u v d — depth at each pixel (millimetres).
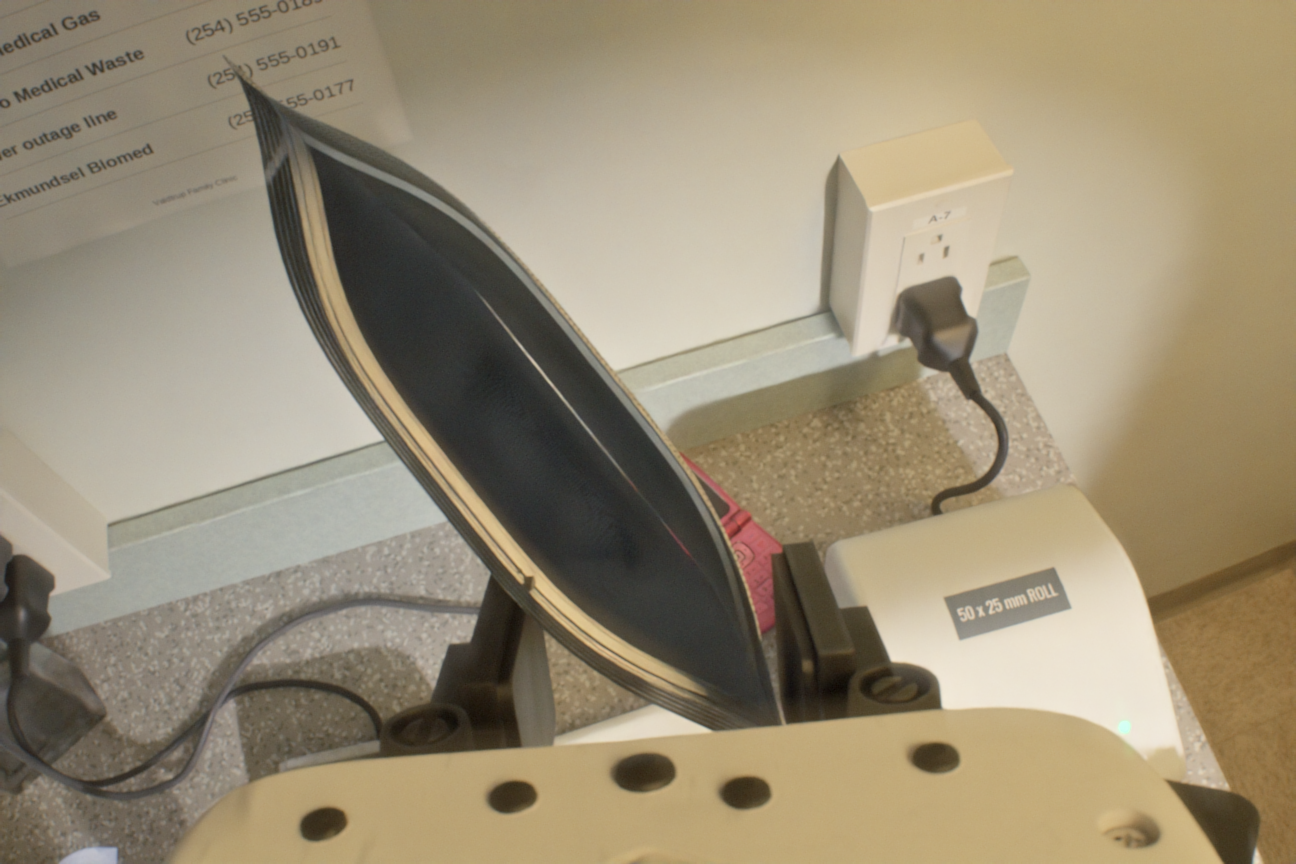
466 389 270
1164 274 642
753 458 610
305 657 572
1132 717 410
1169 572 1277
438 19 354
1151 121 509
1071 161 519
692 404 576
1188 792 117
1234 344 763
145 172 366
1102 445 848
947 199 456
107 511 533
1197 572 1329
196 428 499
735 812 92
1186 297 677
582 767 102
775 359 562
